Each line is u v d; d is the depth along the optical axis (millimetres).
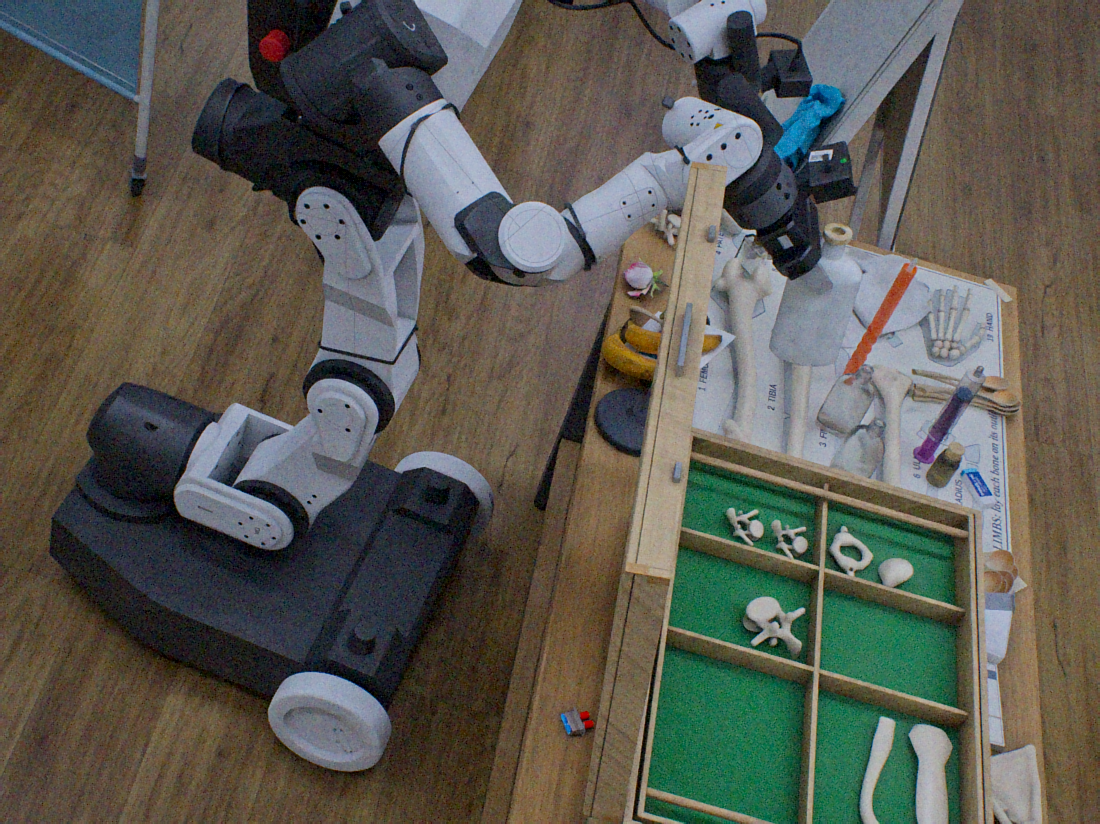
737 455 2117
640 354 2457
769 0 4720
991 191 4379
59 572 2933
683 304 1668
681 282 1691
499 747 2662
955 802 1893
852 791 1867
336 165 2259
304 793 2772
